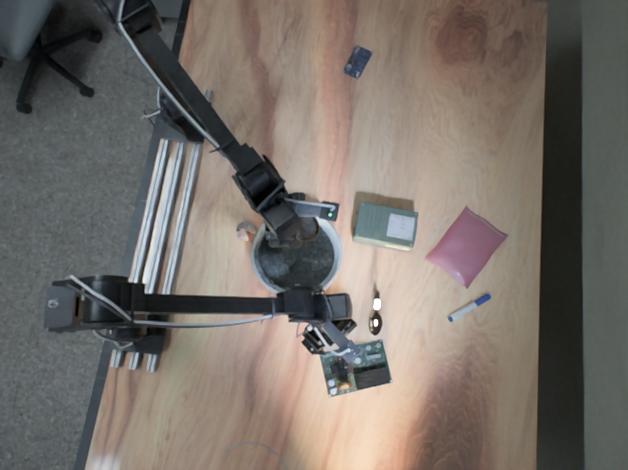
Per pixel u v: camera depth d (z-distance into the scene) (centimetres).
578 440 148.9
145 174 142.5
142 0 86.7
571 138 174.8
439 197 140.3
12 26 190.2
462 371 128.7
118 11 85.2
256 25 154.1
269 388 127.8
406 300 133.2
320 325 109.6
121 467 123.4
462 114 146.5
